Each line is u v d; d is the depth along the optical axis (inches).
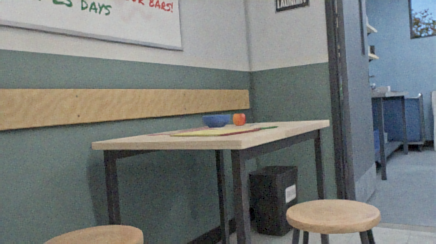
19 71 53.90
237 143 46.47
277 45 108.02
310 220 48.16
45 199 56.26
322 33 101.19
